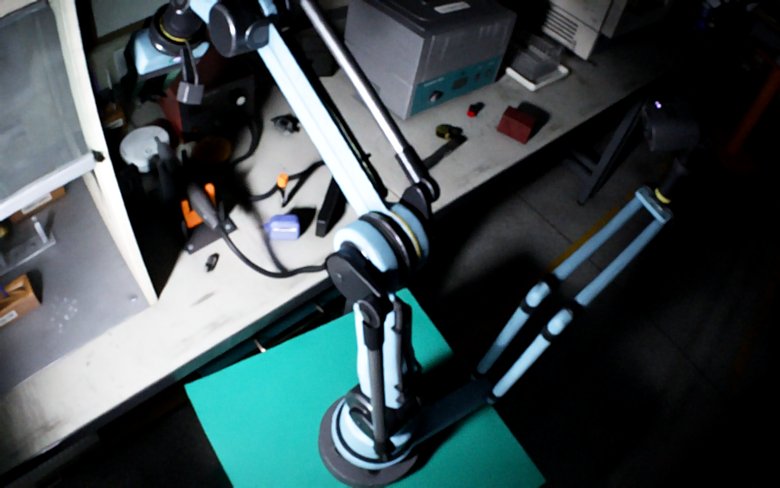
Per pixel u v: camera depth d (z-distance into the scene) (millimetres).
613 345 1955
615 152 2147
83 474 1338
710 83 3759
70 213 865
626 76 1523
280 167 1016
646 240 638
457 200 1041
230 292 832
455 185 1059
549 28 1518
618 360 1915
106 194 604
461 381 882
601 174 2243
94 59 1013
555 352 1900
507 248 2175
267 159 1025
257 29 424
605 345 1950
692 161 592
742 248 2477
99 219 869
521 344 1901
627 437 1711
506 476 784
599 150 2726
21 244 798
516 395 1770
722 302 2197
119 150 985
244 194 948
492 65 1222
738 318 2152
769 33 3565
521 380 1809
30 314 728
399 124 1150
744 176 2948
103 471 1363
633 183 2608
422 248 442
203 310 803
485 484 772
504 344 685
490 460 799
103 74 1062
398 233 429
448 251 2116
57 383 675
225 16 408
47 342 707
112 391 691
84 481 1325
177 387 1410
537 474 791
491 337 1901
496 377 1804
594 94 1397
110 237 850
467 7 1080
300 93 450
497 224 2249
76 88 458
